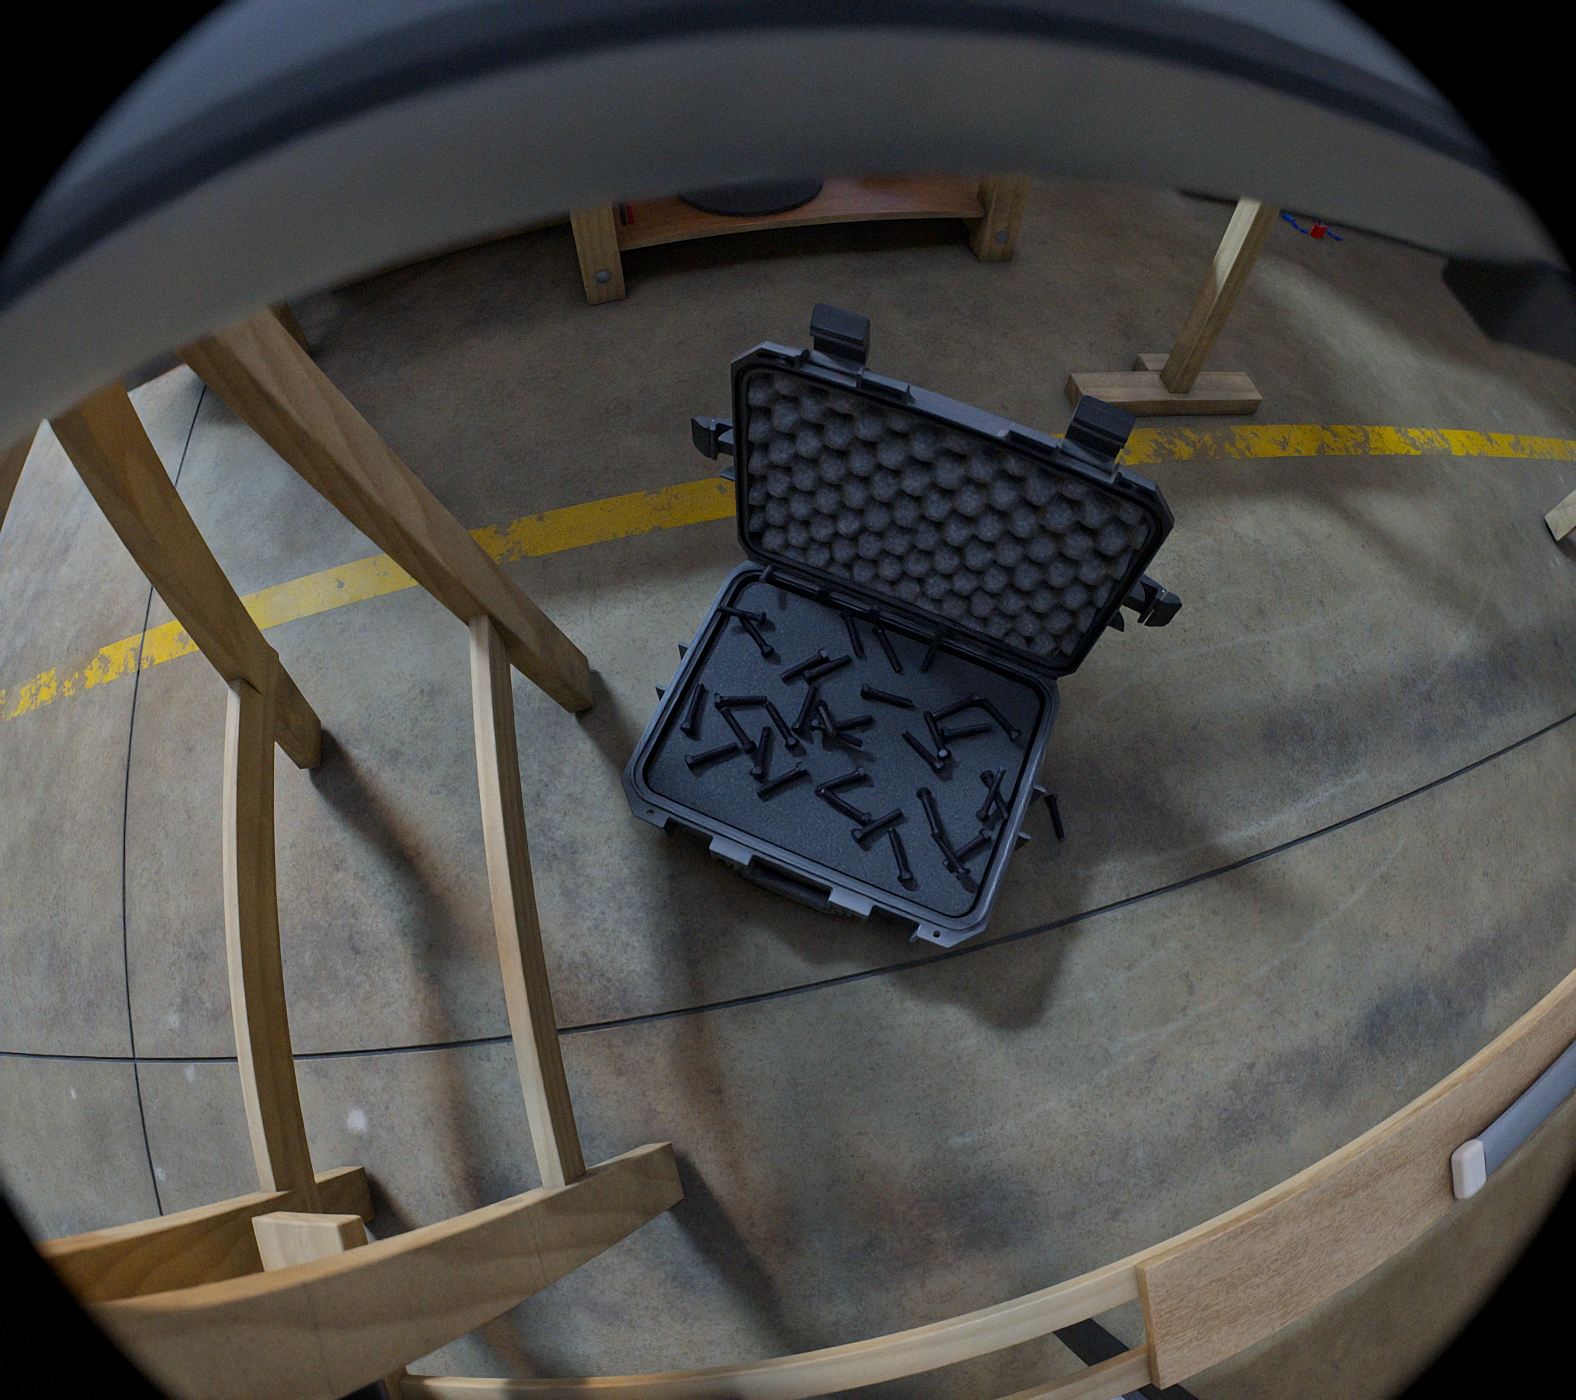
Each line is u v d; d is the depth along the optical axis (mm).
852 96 72
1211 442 1225
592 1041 883
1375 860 955
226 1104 819
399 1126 831
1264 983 899
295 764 1000
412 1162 815
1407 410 1315
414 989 897
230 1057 846
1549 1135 754
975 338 1293
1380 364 1367
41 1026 823
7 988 837
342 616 1085
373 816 976
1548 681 1073
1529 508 1243
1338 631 1093
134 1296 265
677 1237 797
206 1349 189
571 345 1281
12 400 69
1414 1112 428
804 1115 855
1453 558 1166
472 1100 850
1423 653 1084
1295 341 1361
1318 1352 681
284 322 1177
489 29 60
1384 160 75
